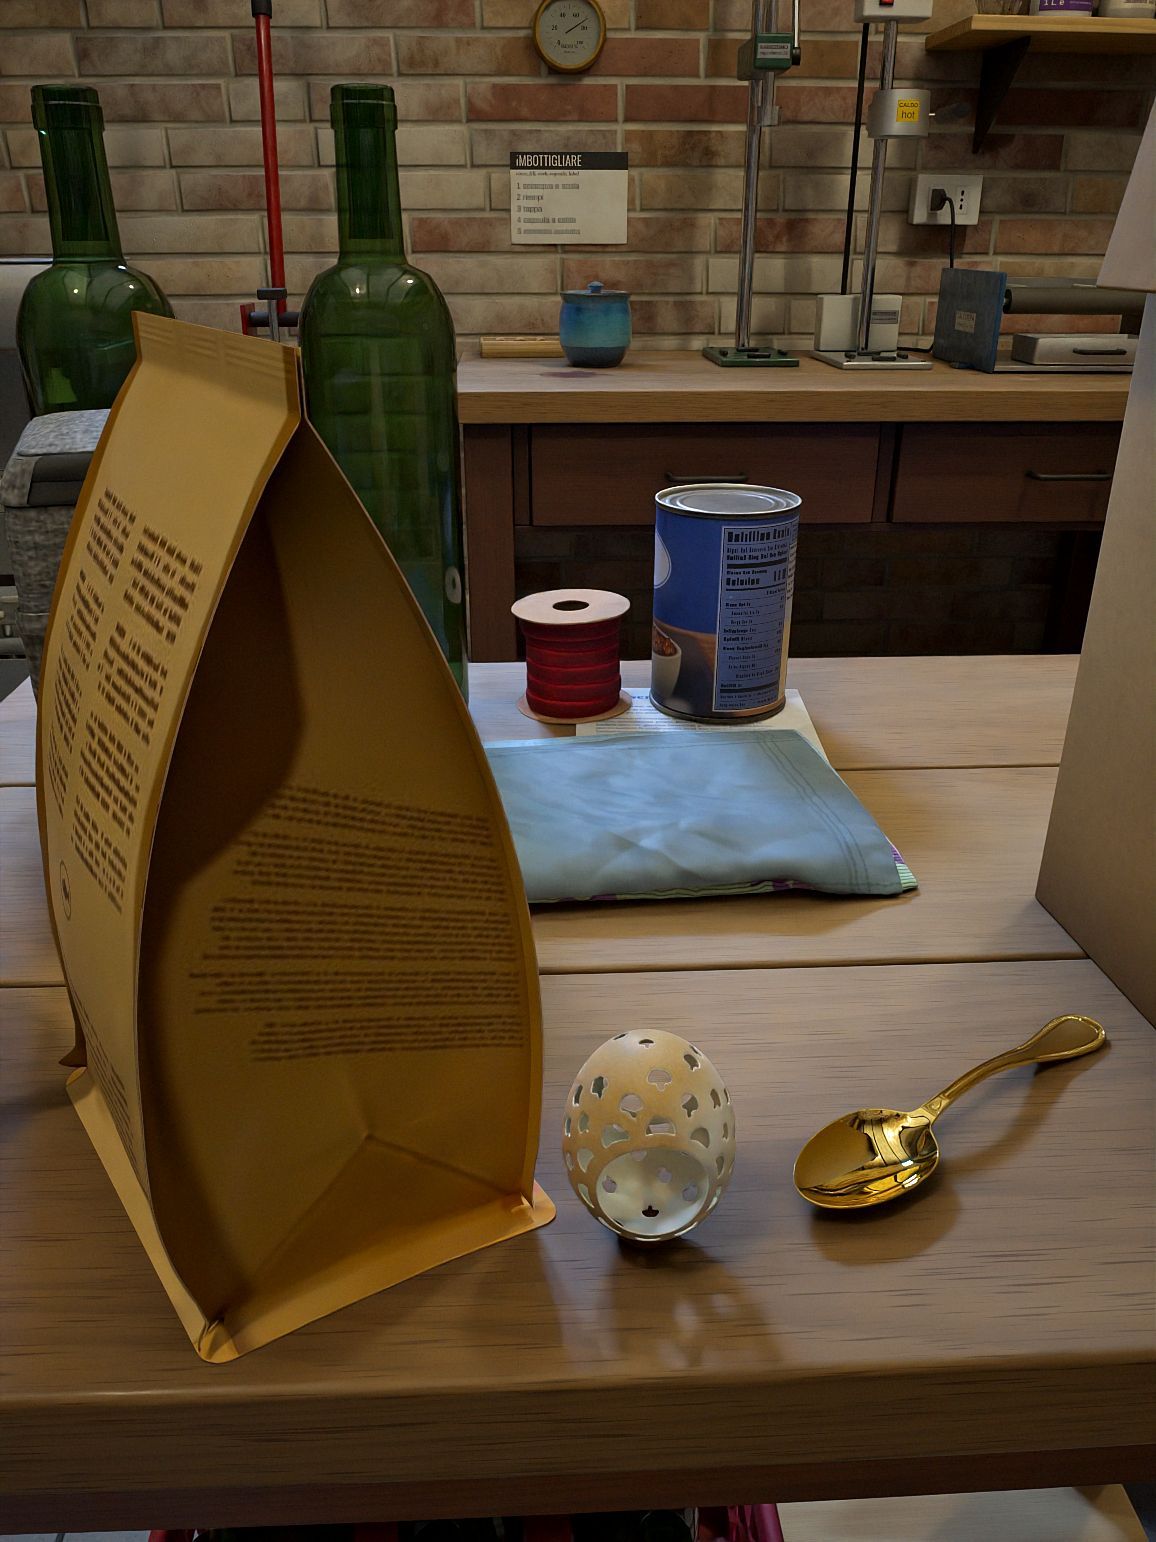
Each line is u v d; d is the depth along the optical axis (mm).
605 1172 313
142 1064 240
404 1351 275
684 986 410
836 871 459
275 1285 283
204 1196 261
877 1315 284
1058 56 2041
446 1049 282
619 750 553
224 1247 270
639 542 2368
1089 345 1843
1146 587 379
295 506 231
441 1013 277
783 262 2163
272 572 231
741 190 2107
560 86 2025
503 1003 287
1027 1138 340
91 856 253
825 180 2109
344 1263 291
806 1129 344
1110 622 401
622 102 2044
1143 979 391
